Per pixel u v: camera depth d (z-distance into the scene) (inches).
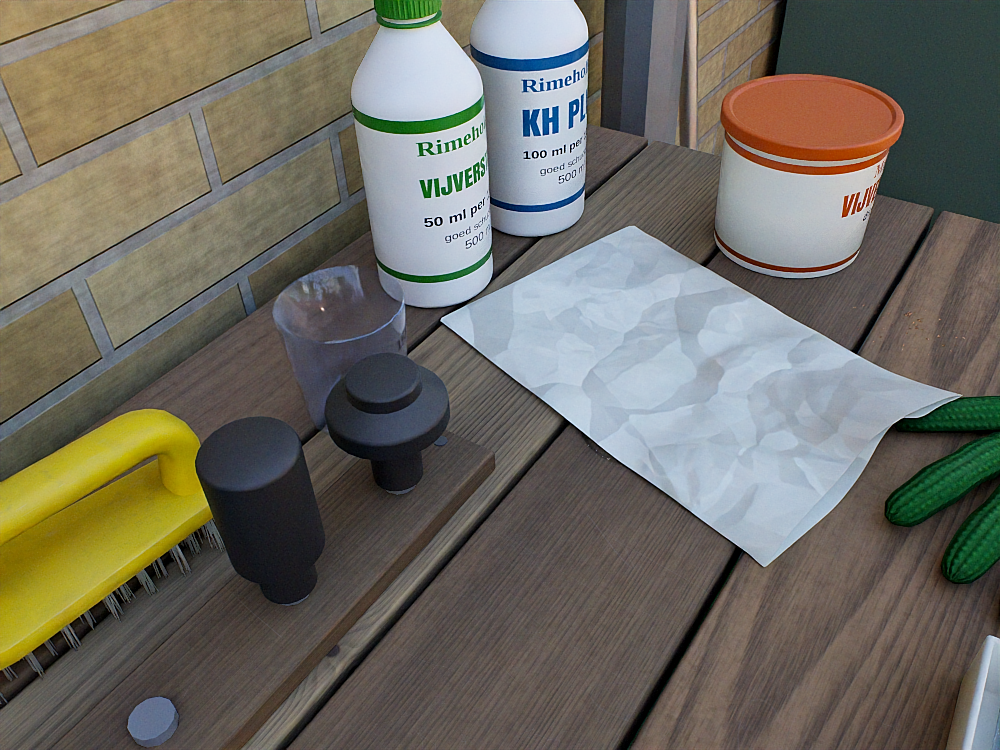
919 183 53.90
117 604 16.51
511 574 17.05
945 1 47.65
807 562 16.97
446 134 20.42
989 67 48.24
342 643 16.05
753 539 17.13
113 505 16.91
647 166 29.12
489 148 24.65
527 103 23.26
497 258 25.36
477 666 15.59
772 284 23.85
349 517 17.57
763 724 14.57
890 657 15.39
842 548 17.18
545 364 21.25
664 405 20.30
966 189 52.54
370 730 14.78
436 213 21.62
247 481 13.39
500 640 15.96
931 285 23.52
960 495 17.14
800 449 18.24
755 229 23.50
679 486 18.22
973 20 47.41
